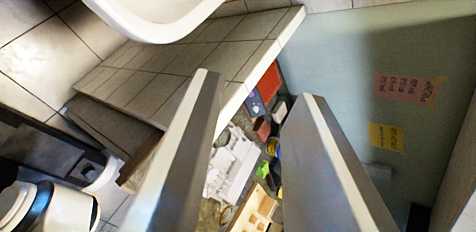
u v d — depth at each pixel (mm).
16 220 460
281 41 529
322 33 626
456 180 490
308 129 57
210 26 774
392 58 568
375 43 564
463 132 532
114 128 639
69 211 522
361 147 915
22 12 870
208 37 709
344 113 820
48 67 954
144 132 556
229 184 655
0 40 839
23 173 816
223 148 628
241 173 677
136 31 405
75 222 518
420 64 540
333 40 624
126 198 1306
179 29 469
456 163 540
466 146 457
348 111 801
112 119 686
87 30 1036
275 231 919
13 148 769
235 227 739
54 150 855
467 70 494
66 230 487
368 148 894
